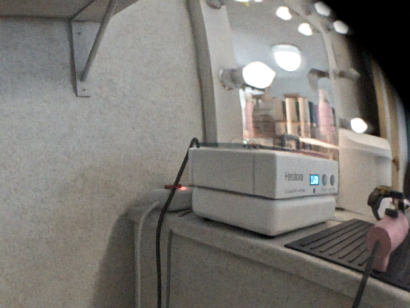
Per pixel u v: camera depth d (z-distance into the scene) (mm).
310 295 263
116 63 450
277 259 284
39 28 380
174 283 474
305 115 432
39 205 471
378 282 186
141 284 502
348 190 465
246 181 314
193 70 514
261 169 290
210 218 387
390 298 169
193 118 545
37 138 439
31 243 483
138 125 501
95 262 542
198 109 544
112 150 495
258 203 307
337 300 233
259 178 296
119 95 470
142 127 506
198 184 386
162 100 506
